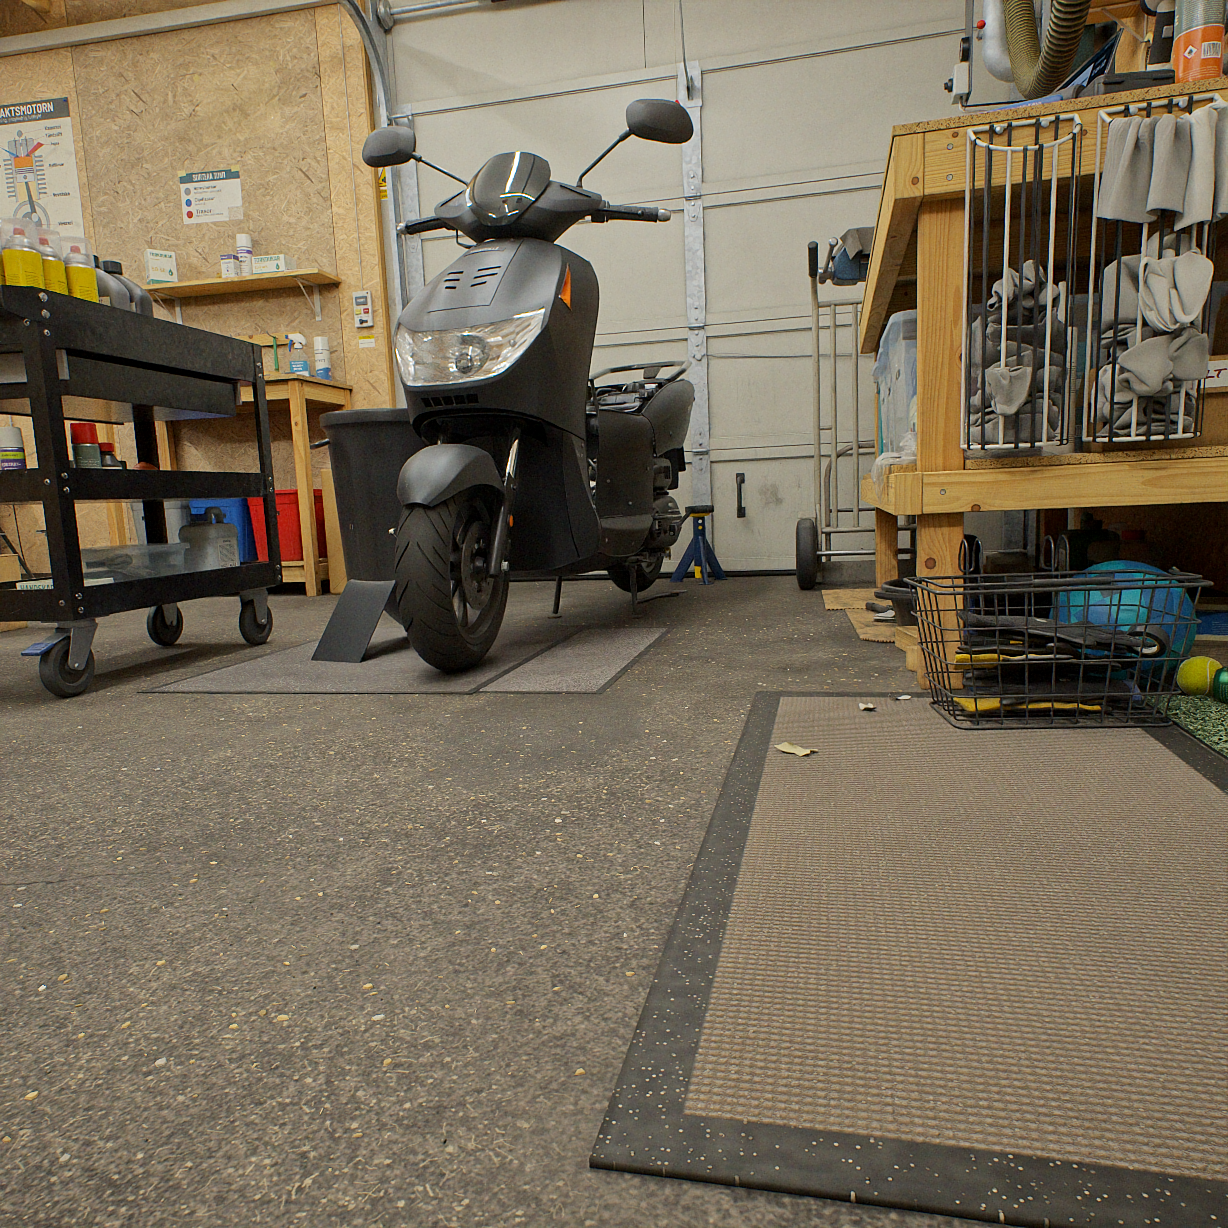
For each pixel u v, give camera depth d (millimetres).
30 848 1058
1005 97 3509
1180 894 804
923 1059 589
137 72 4266
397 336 2126
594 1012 666
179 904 885
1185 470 1480
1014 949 720
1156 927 748
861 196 3660
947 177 1501
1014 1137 518
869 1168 498
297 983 727
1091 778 1115
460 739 1446
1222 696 1426
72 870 985
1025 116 1466
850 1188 485
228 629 2942
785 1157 508
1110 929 747
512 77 3938
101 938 823
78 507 4639
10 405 2071
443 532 1814
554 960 743
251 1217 493
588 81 3828
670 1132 531
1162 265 1358
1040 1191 479
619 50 3827
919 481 1569
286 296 4246
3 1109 595
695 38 3756
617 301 3924
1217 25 1432
